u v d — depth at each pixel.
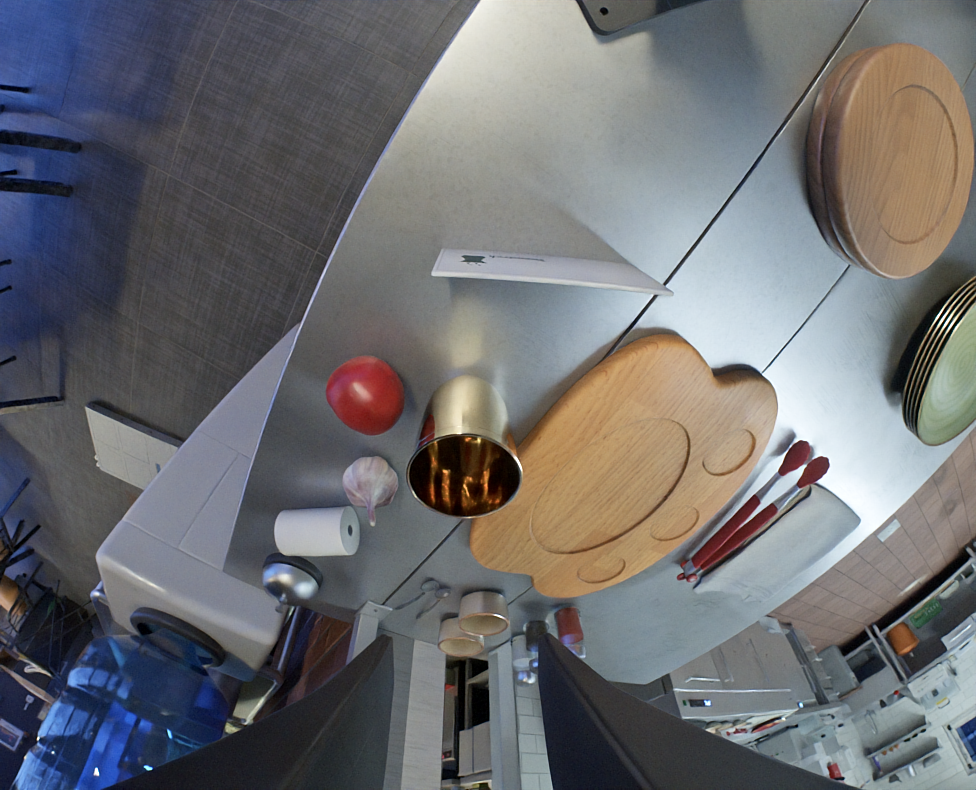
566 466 0.375
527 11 0.201
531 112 0.238
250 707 0.994
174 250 1.121
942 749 1.822
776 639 2.248
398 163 0.255
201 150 0.966
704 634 0.636
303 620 1.111
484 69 0.223
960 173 0.190
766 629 2.304
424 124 0.242
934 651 2.557
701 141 0.242
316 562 0.483
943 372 0.303
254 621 0.521
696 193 0.263
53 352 1.292
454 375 0.343
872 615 3.015
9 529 2.114
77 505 1.833
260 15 0.777
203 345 1.307
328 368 0.338
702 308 0.311
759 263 0.289
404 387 0.348
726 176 0.254
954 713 1.947
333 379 0.293
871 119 0.185
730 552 0.492
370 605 0.529
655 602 0.550
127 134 0.902
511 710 0.529
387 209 0.272
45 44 0.668
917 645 2.787
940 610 2.637
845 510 0.439
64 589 2.552
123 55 0.764
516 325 0.320
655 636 0.619
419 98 0.232
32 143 0.738
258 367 0.974
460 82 0.227
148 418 1.477
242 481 0.704
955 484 1.903
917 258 0.236
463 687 2.424
